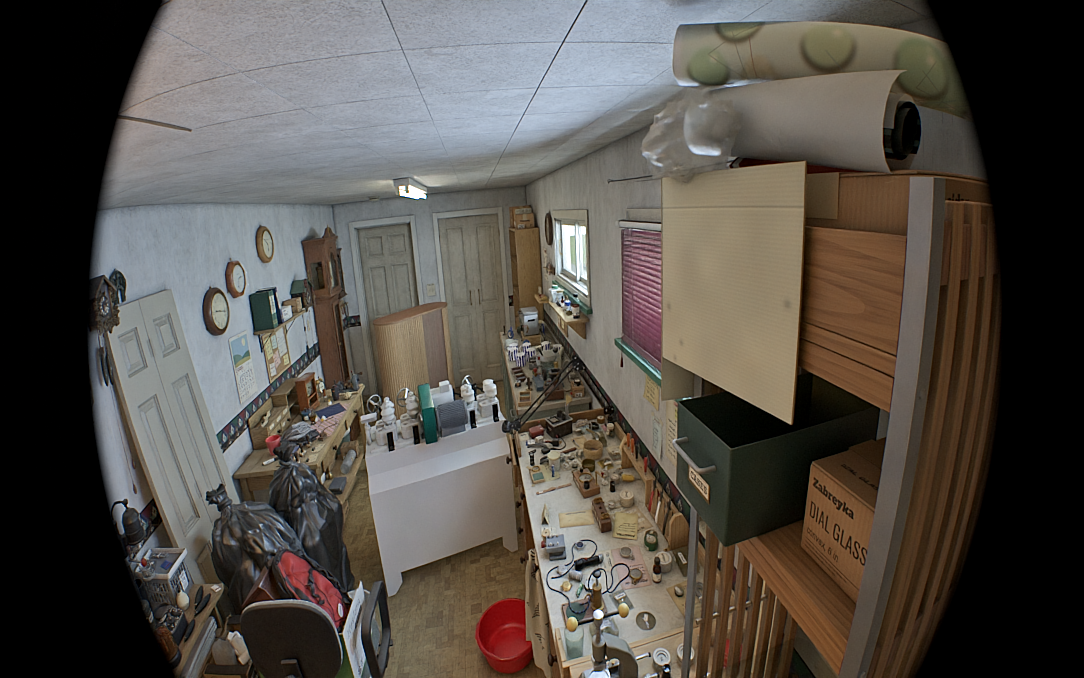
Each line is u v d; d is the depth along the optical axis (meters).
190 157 1.174
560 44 0.758
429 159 2.175
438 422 2.705
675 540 1.609
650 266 1.749
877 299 0.359
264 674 1.463
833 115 0.394
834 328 0.415
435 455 2.826
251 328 3.123
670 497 1.837
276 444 2.887
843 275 0.397
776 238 0.470
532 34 0.700
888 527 0.352
